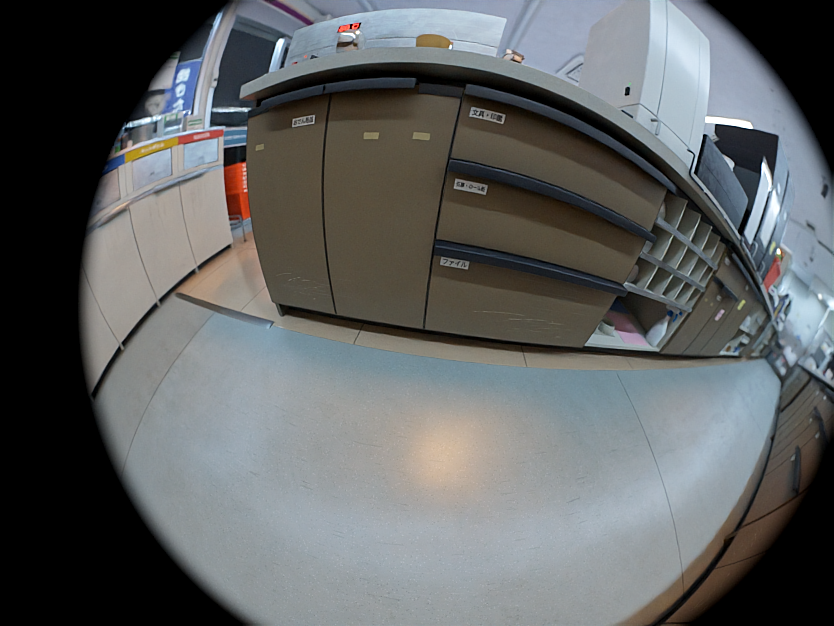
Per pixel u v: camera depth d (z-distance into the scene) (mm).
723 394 731
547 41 1143
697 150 266
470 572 213
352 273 529
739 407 624
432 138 347
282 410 396
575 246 496
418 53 205
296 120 268
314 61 167
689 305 668
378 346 666
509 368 709
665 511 275
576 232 473
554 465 449
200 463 152
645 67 169
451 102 300
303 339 598
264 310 633
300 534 184
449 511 330
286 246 462
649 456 457
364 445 410
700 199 352
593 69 354
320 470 324
